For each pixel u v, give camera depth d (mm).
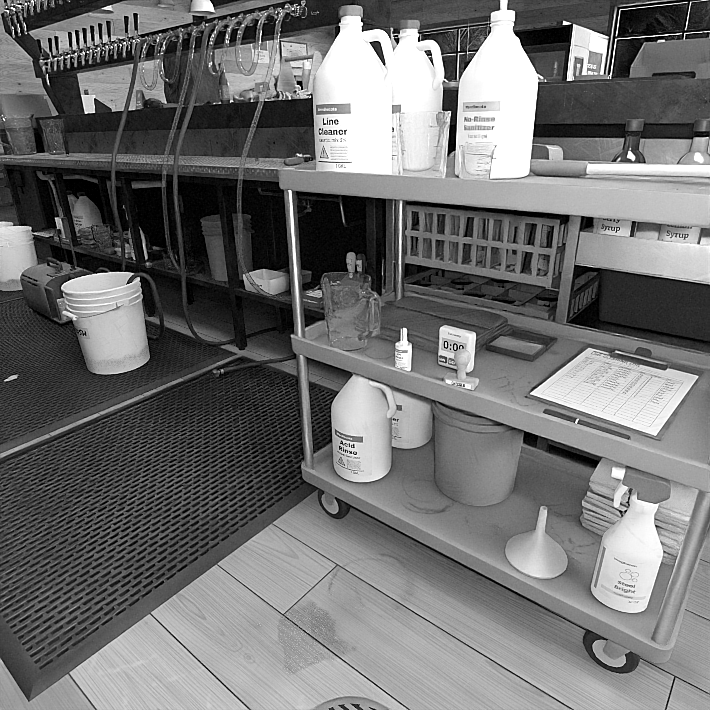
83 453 1684
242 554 1288
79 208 3286
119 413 1914
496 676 989
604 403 928
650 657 870
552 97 1516
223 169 1961
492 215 1405
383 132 987
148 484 1532
